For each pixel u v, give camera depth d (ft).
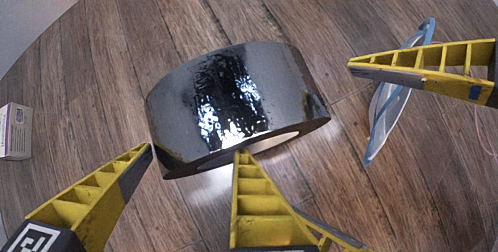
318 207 0.930
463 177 0.864
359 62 0.397
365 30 1.025
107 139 1.080
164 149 0.377
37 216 0.210
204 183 0.995
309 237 0.221
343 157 0.950
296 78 0.382
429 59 0.325
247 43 0.360
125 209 1.015
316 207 0.931
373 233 0.885
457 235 0.824
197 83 0.343
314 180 0.949
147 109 0.416
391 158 0.925
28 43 1.280
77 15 1.265
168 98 0.362
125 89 1.111
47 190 1.085
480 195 0.835
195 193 0.992
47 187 1.088
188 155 0.342
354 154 0.947
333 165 0.950
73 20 1.262
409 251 0.849
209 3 1.137
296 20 1.068
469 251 0.796
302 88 0.382
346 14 1.048
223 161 0.621
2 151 0.954
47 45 1.266
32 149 1.143
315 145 0.971
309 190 0.945
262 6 1.100
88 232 0.225
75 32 1.237
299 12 1.074
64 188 1.071
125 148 1.061
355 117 0.970
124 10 1.205
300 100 0.367
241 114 0.330
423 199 0.879
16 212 1.098
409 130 0.933
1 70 1.256
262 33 1.075
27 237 0.169
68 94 1.160
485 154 0.861
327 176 0.946
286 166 0.970
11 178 1.142
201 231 0.964
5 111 0.996
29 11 1.066
